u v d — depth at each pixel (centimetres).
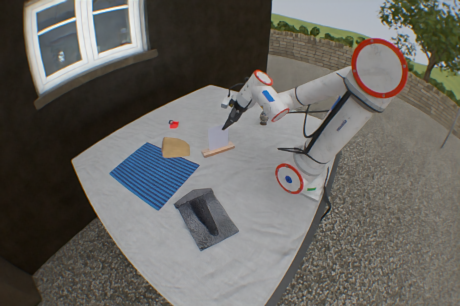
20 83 45.9
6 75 32.4
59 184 96.4
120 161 82.8
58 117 82.9
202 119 115.0
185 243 53.8
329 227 142.4
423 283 62.7
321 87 49.0
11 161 52.3
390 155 224.7
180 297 39.0
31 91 56.4
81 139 106.1
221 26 175.5
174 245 52.9
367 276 97.1
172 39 136.9
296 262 48.8
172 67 153.6
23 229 61.6
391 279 85.8
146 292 94.7
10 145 50.0
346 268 108.3
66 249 102.7
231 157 87.7
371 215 146.5
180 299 38.5
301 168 49.4
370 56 22.2
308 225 59.3
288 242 54.5
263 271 46.9
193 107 128.5
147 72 134.2
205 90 155.2
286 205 66.6
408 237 114.3
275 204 67.1
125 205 63.2
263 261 49.6
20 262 48.6
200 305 37.6
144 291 95.0
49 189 88.0
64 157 96.3
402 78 18.9
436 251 83.0
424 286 59.0
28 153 66.2
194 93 149.8
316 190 69.3
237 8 178.1
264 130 106.6
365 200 162.5
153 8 104.0
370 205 156.5
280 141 98.6
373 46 20.8
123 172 76.9
